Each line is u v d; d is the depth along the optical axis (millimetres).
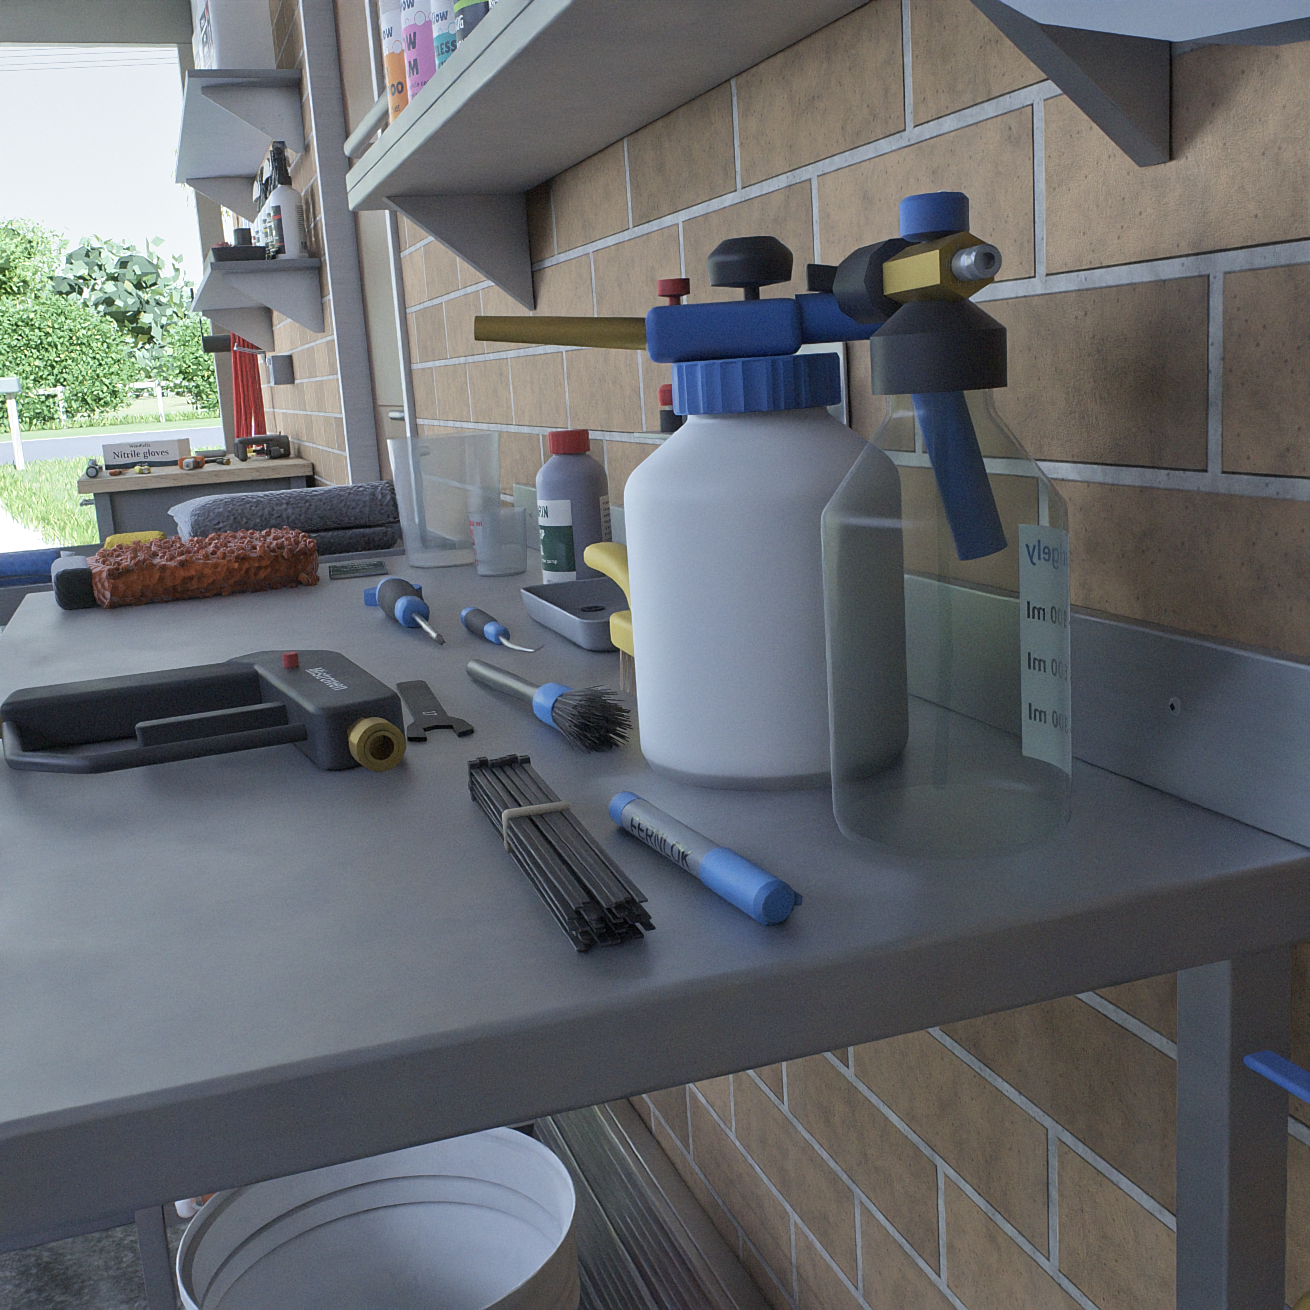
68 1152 402
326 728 733
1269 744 552
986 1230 842
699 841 548
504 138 1162
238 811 680
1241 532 572
